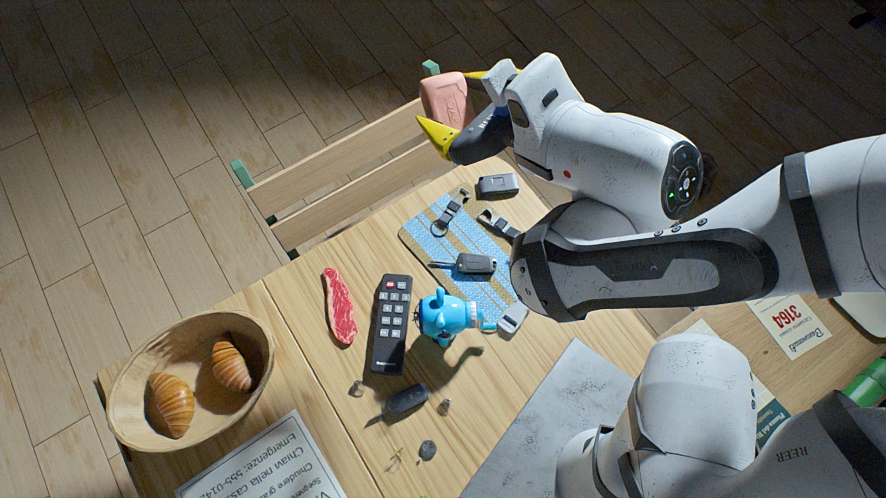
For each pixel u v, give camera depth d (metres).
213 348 0.894
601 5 2.222
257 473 0.853
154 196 1.902
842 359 1.092
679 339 0.547
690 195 0.515
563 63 2.108
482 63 2.113
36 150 1.984
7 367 1.674
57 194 1.911
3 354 1.691
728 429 0.493
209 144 1.984
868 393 1.016
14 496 1.531
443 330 0.839
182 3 2.258
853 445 0.373
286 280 0.980
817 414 0.412
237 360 0.880
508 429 0.867
